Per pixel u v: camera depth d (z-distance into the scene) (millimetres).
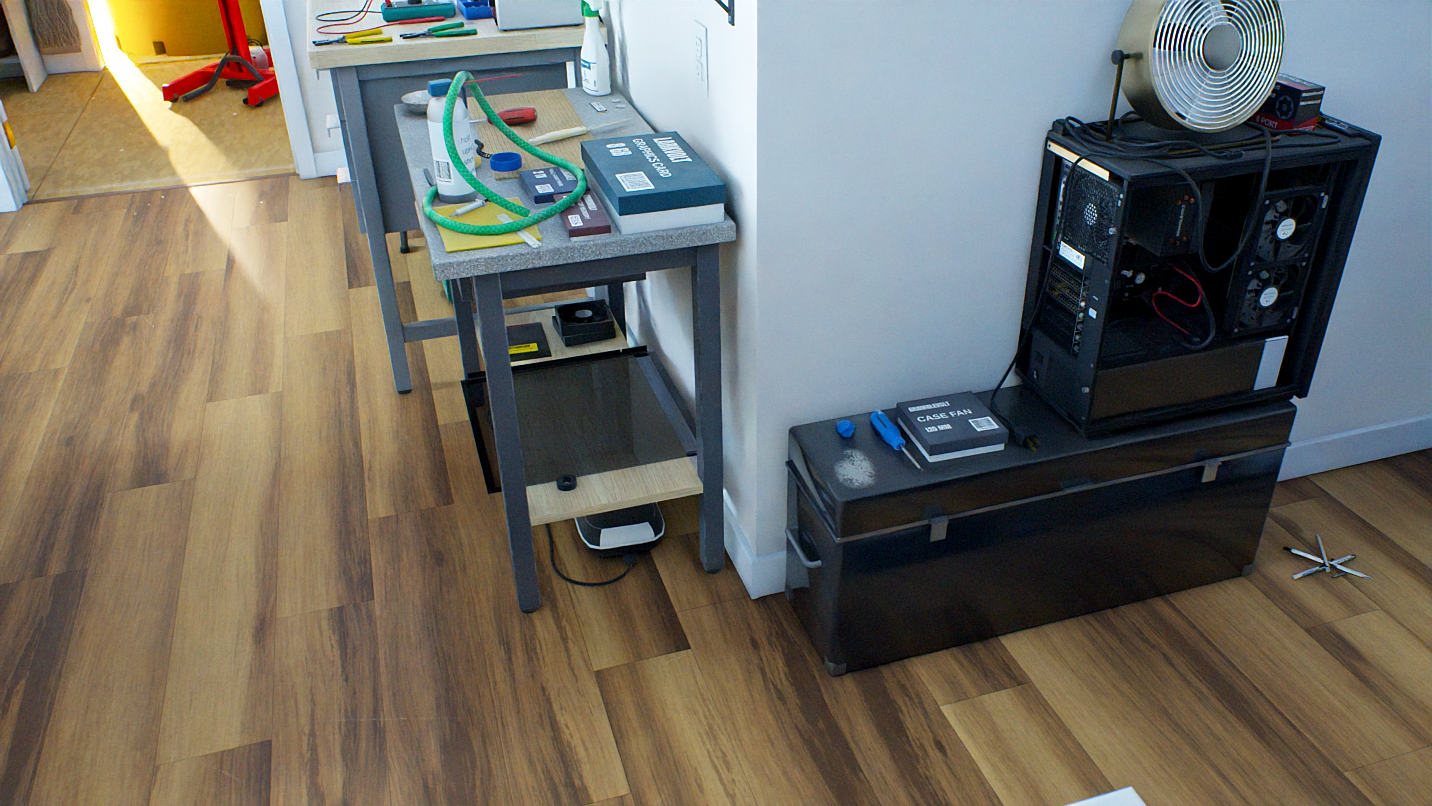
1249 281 1890
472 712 1934
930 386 2071
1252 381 1997
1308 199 1842
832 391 2008
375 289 3402
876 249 1892
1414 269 2315
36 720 1928
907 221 1884
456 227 1813
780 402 1984
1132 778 1799
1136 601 2154
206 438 2693
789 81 1700
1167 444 1968
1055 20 1788
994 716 1914
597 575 2243
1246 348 1952
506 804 1767
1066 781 1795
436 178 1935
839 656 1973
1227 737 1869
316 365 2998
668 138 2027
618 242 1799
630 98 2509
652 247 1822
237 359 3031
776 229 1815
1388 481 2492
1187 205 1786
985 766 1823
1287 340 1974
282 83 4060
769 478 2059
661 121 2276
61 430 2731
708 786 1794
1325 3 1930
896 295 1950
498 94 2615
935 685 1977
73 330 3188
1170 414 1959
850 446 1932
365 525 2392
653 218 1816
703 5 1874
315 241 3728
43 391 2894
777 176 1771
